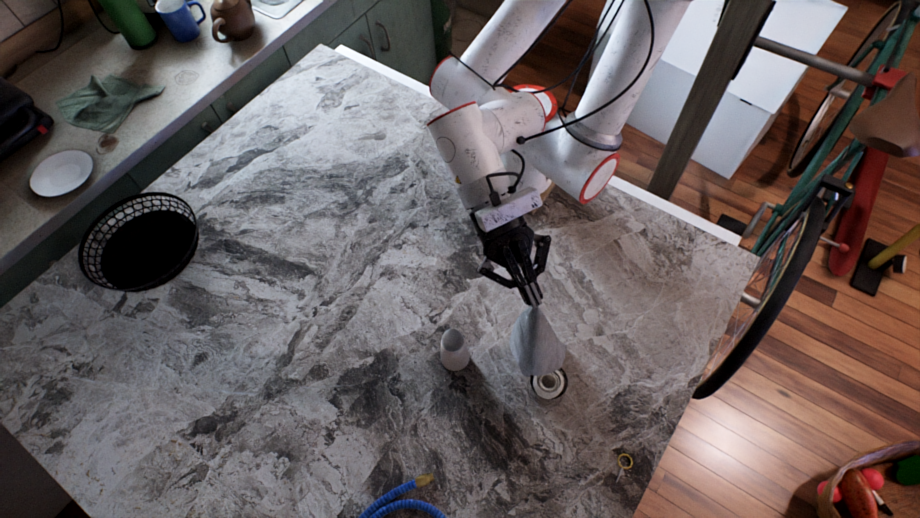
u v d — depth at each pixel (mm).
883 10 2834
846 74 1460
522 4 808
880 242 2131
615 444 935
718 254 1117
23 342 1071
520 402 977
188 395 1005
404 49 2090
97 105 1356
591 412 964
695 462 1744
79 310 1103
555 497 896
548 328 864
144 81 1428
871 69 1648
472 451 937
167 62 1464
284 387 1006
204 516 899
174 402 999
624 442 936
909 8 1695
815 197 1365
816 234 1294
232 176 1268
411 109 1358
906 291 2021
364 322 1067
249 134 1334
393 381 1005
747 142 2122
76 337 1072
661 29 824
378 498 904
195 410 990
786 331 1958
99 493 923
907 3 1715
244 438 962
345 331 1059
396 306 1083
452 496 902
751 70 1938
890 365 1882
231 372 1024
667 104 2260
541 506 889
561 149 992
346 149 1298
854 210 2124
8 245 1177
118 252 1168
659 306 1063
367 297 1095
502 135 764
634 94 902
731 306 1058
